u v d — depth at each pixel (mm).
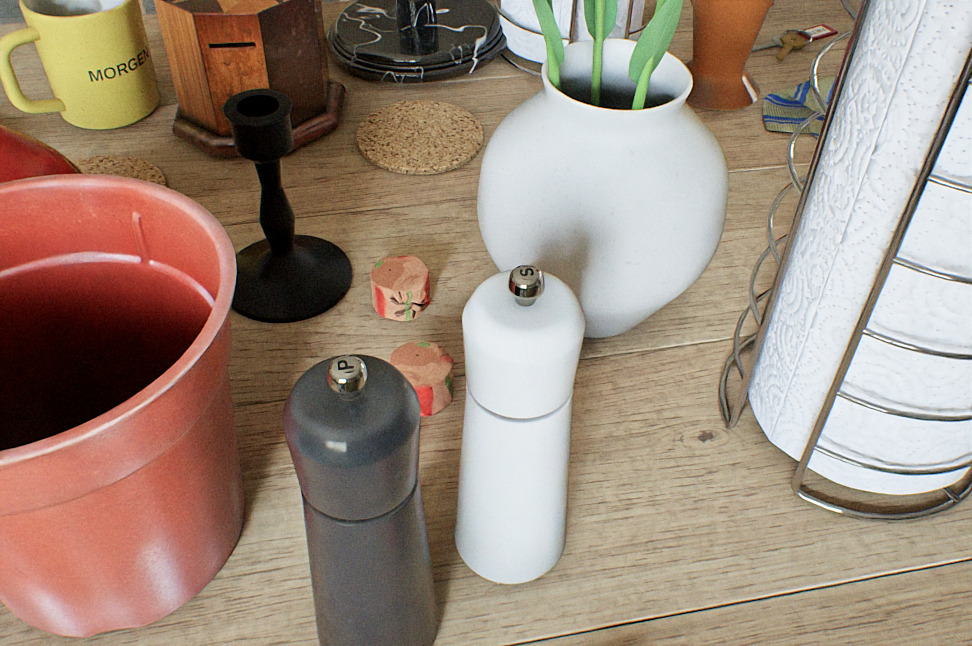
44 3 707
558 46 466
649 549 466
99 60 686
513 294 345
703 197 494
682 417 529
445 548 463
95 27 669
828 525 479
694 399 540
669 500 488
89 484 335
